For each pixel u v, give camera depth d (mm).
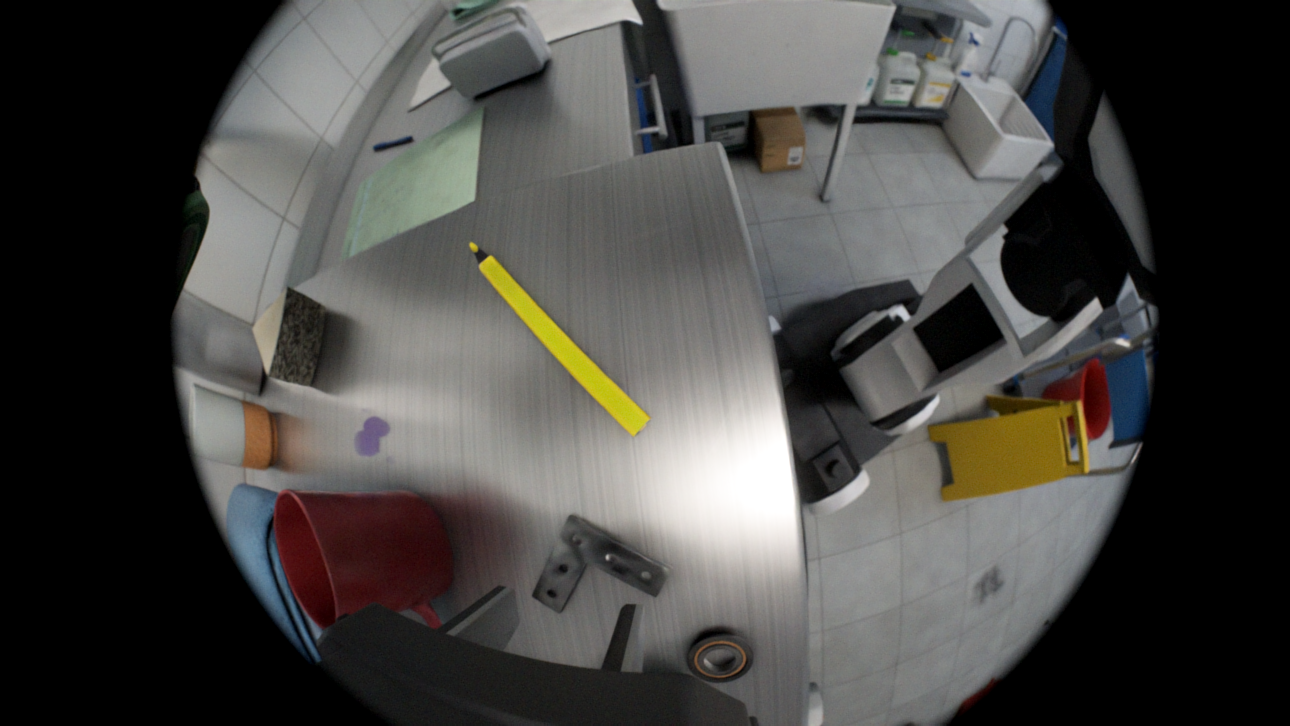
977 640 611
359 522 119
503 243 233
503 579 162
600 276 212
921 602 773
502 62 422
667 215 218
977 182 1229
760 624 137
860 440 878
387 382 216
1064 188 160
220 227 223
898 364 437
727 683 125
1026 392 809
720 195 217
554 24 525
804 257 1253
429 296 232
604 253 217
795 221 1304
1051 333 235
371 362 225
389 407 209
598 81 429
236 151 227
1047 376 798
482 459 188
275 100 287
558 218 232
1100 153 85
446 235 248
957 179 1251
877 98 1234
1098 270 141
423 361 216
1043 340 243
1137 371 302
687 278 203
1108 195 96
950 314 378
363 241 415
